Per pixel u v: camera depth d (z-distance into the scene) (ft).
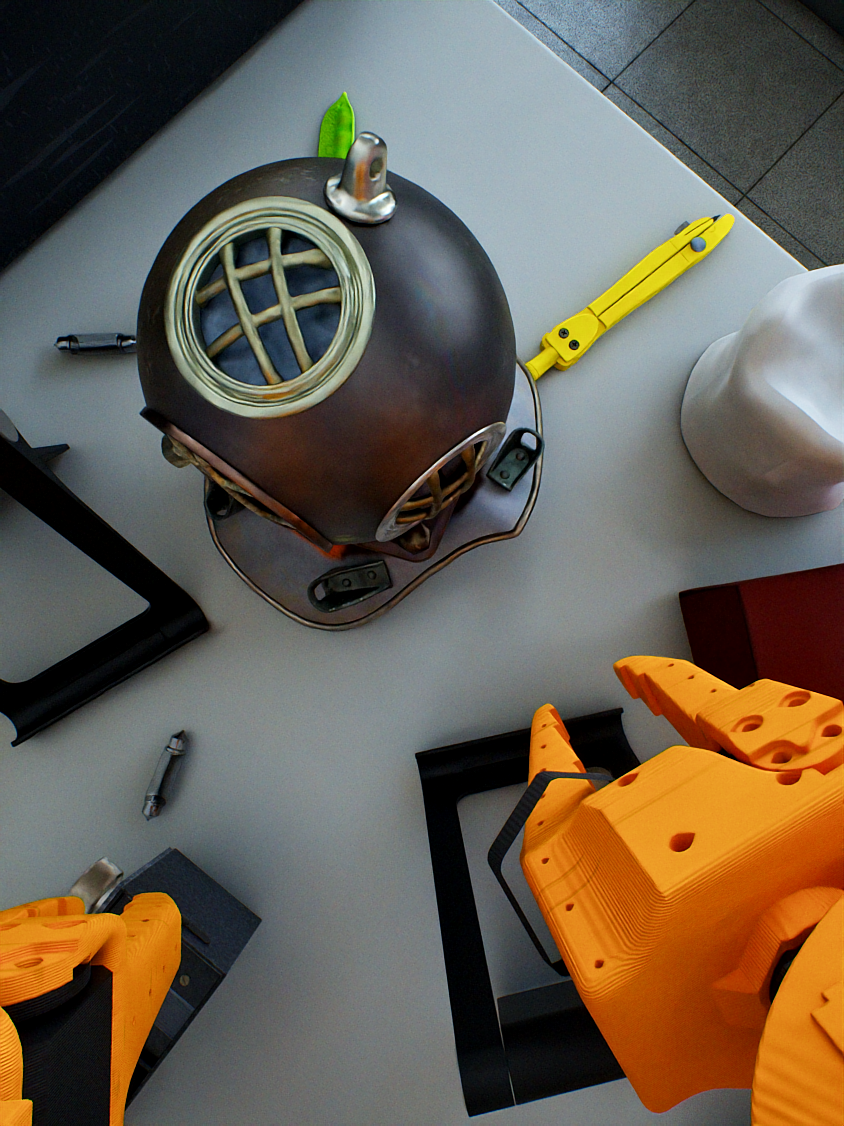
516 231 0.976
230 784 0.873
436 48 1.009
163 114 0.949
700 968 0.363
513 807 0.878
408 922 0.858
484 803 0.878
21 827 0.861
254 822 0.868
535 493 0.793
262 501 0.533
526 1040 0.563
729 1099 0.842
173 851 0.812
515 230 0.976
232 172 0.976
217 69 0.964
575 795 0.512
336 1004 0.845
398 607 0.906
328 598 0.821
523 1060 0.554
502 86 1.004
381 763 0.881
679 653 0.908
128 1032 0.398
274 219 0.486
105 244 0.958
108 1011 0.358
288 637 0.898
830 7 4.357
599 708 0.896
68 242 0.957
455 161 0.987
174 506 0.915
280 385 0.484
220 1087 0.830
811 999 0.305
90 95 0.848
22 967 0.323
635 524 0.928
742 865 0.354
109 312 0.946
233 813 0.869
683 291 0.971
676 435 0.945
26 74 0.772
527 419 0.859
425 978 0.851
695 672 0.587
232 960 0.699
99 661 0.874
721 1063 0.381
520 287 0.966
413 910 0.860
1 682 0.825
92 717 0.879
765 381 0.729
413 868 0.866
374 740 0.884
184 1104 0.827
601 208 0.984
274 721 0.884
